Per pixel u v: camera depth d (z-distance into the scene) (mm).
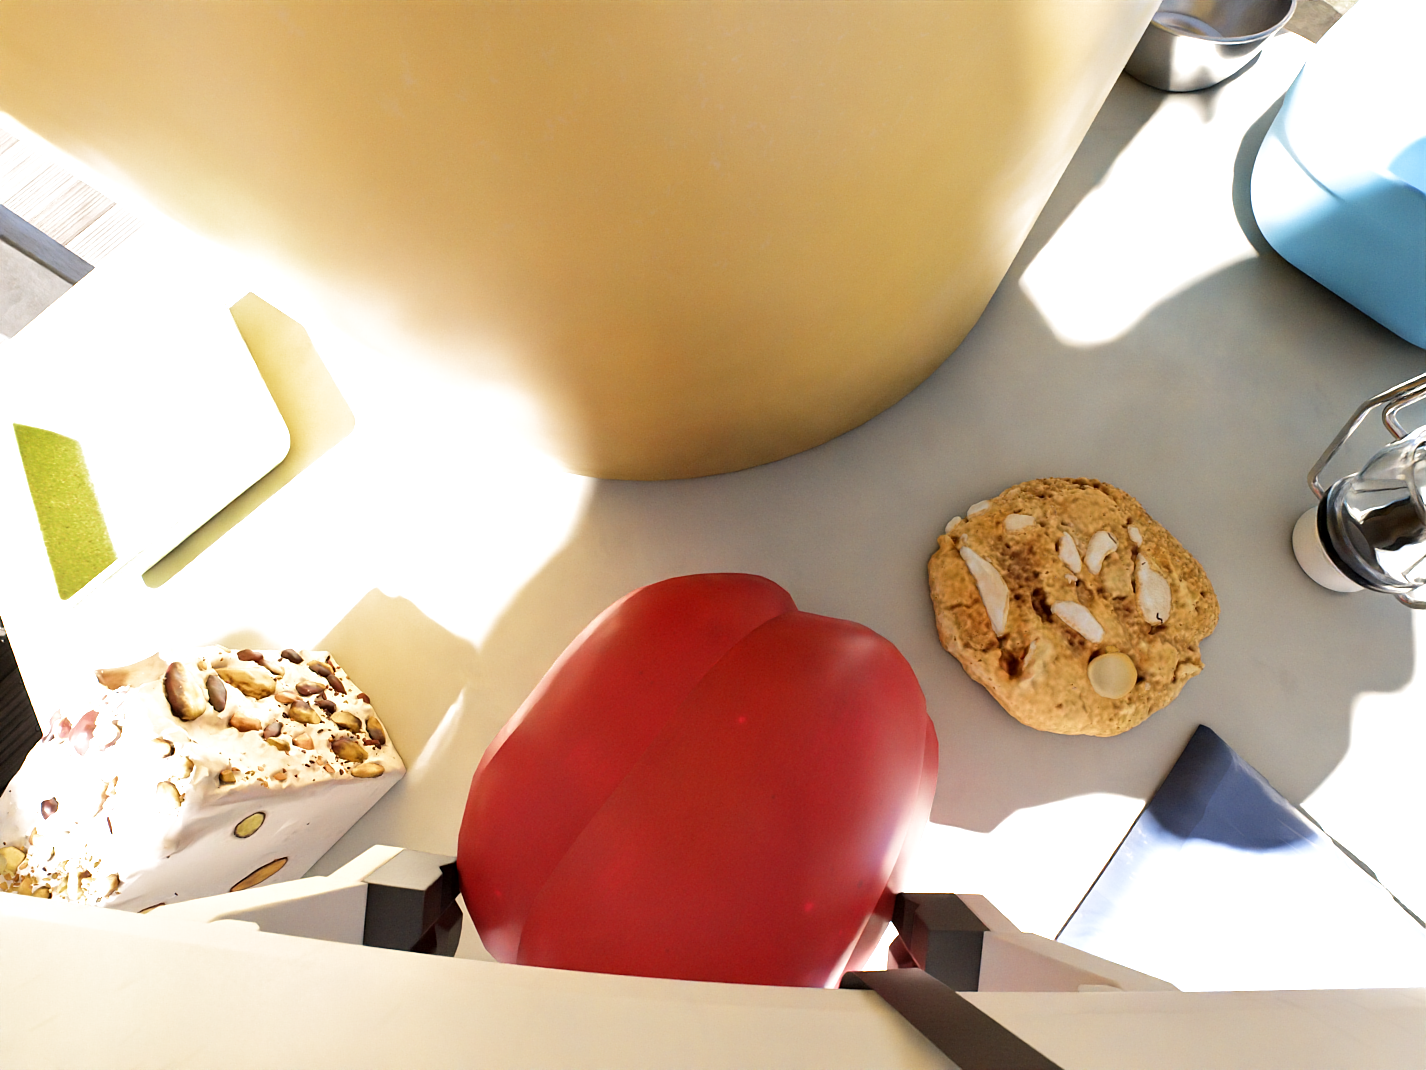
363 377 195
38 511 174
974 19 58
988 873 136
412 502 180
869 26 54
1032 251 180
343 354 199
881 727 90
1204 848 124
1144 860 126
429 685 164
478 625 167
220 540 185
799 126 63
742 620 100
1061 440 162
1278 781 133
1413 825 127
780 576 161
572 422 129
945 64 62
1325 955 116
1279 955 119
